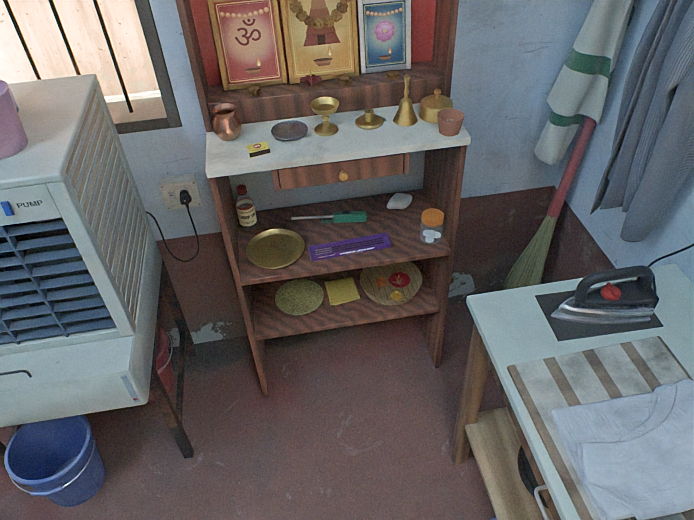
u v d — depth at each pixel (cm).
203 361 216.6
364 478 180.3
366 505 173.9
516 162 188.9
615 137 138.6
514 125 178.6
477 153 183.6
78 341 141.0
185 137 161.9
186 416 199.2
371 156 138.8
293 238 171.9
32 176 108.5
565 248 197.4
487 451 158.9
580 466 98.5
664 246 144.4
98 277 128.0
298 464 184.6
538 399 112.3
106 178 138.3
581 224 184.2
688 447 96.2
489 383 204.5
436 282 188.9
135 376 138.3
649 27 115.3
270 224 177.9
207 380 210.1
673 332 124.6
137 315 148.3
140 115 157.8
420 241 169.4
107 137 144.2
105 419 199.4
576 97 155.8
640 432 102.1
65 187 111.1
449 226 164.2
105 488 180.8
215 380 210.0
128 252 148.0
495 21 154.2
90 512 175.2
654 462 96.7
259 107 146.3
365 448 187.8
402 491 176.7
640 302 124.6
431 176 175.7
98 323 140.0
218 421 197.3
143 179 168.9
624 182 136.3
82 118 126.5
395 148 138.4
